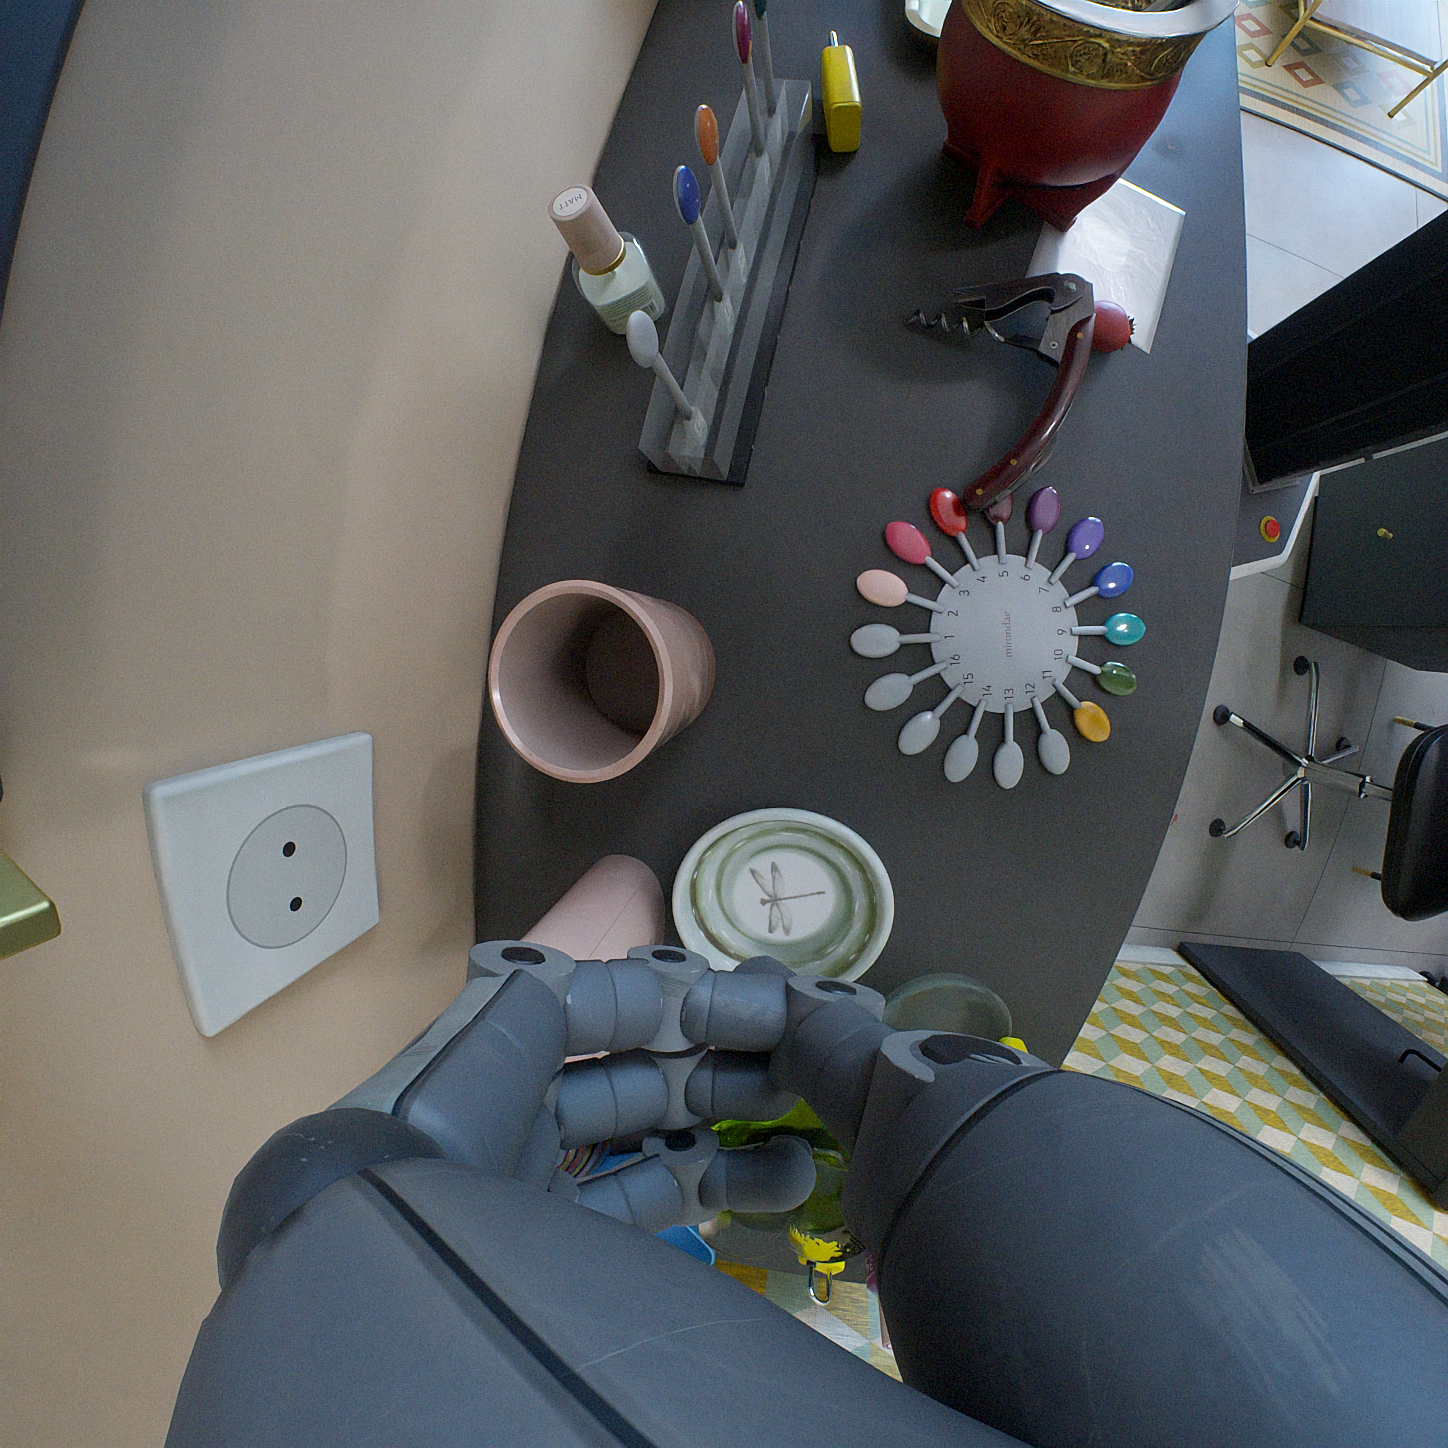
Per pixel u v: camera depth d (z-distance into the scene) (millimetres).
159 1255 78
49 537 61
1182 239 160
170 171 56
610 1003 74
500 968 67
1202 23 65
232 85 57
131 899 87
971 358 190
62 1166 61
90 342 57
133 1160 78
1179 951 1034
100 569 73
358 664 165
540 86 140
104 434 66
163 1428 64
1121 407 183
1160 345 174
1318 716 897
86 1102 69
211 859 106
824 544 213
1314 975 858
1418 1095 459
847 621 216
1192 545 187
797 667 222
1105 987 883
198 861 102
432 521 186
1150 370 177
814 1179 78
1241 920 997
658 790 240
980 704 210
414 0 79
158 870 92
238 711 118
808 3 162
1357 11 440
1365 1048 589
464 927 264
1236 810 966
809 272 194
